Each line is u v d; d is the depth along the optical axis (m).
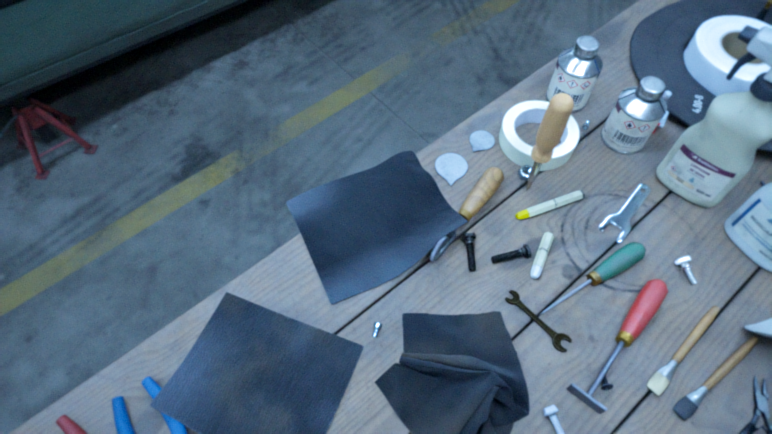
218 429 0.590
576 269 0.699
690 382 0.621
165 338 0.648
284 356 0.634
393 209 0.742
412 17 2.325
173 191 1.831
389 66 2.162
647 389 0.617
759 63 0.877
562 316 0.664
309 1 2.382
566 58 0.791
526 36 2.261
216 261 1.689
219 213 1.785
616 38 0.940
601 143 0.813
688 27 0.936
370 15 2.332
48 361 1.518
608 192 0.764
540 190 0.766
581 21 2.314
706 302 0.674
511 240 0.722
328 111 2.030
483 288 0.684
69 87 2.095
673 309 0.669
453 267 0.700
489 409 0.569
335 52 2.205
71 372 1.502
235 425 0.593
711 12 0.958
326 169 1.884
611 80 0.884
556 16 2.331
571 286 0.688
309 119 2.008
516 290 0.683
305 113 2.024
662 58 0.894
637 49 0.911
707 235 0.727
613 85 0.878
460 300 0.675
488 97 2.072
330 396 0.610
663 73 0.872
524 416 0.586
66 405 0.606
